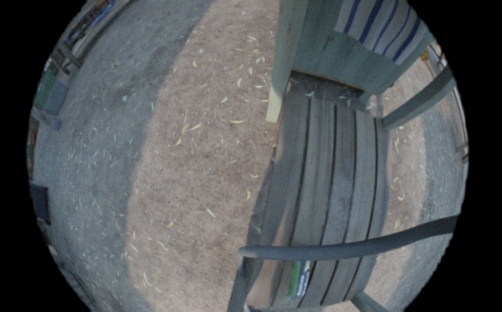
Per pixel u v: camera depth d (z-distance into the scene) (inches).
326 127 18.72
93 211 24.73
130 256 22.55
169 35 34.07
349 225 16.02
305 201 17.05
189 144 26.71
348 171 17.43
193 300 20.49
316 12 12.84
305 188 17.35
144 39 35.11
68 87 37.02
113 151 27.41
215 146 26.38
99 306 16.17
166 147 26.85
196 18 35.15
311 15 13.53
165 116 28.18
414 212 21.07
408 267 17.56
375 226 15.60
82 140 28.92
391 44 8.95
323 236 16.12
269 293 14.74
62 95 35.83
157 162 26.32
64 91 34.41
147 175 25.90
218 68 29.85
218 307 20.09
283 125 19.02
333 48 17.53
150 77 30.76
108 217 24.38
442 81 5.10
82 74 36.72
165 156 26.50
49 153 30.33
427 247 17.39
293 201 17.13
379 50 10.39
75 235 23.17
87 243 22.87
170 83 29.83
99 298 17.90
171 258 22.56
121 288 20.39
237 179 25.06
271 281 15.15
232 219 23.80
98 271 21.08
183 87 29.35
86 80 34.83
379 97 27.10
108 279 20.76
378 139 18.03
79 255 21.70
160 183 25.47
